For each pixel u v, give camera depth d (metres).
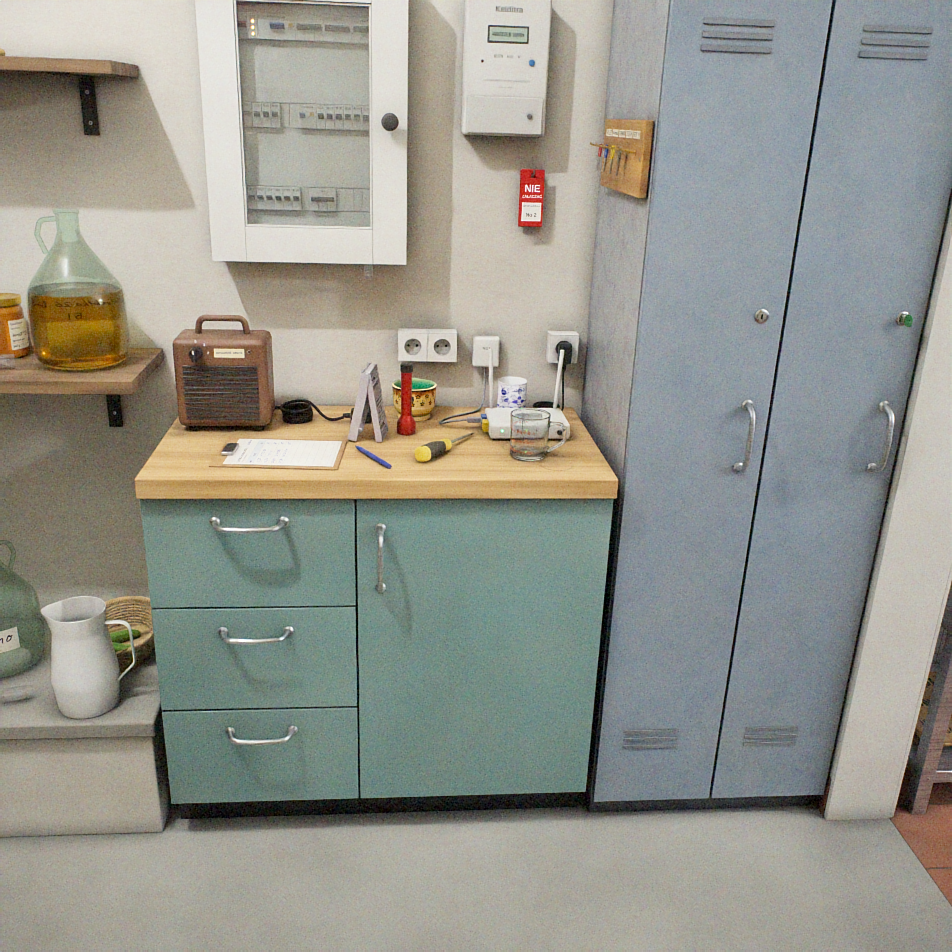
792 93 1.587
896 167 1.647
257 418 1.952
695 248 1.670
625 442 1.817
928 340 1.751
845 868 2.020
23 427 2.139
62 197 1.966
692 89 1.572
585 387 2.183
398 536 1.807
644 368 1.744
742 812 2.174
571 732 2.009
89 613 1.968
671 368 1.749
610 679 1.992
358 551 1.812
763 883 1.973
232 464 1.784
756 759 2.102
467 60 1.877
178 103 1.919
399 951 1.783
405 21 1.799
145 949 1.768
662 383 1.758
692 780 2.109
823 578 1.943
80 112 1.910
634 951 1.800
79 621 1.861
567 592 1.883
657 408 1.776
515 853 2.030
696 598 1.936
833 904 1.925
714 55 1.555
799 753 2.106
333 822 2.100
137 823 2.039
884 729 2.076
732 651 2.002
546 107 1.980
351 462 1.824
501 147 2.002
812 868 2.017
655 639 1.964
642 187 1.650
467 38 1.863
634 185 1.680
